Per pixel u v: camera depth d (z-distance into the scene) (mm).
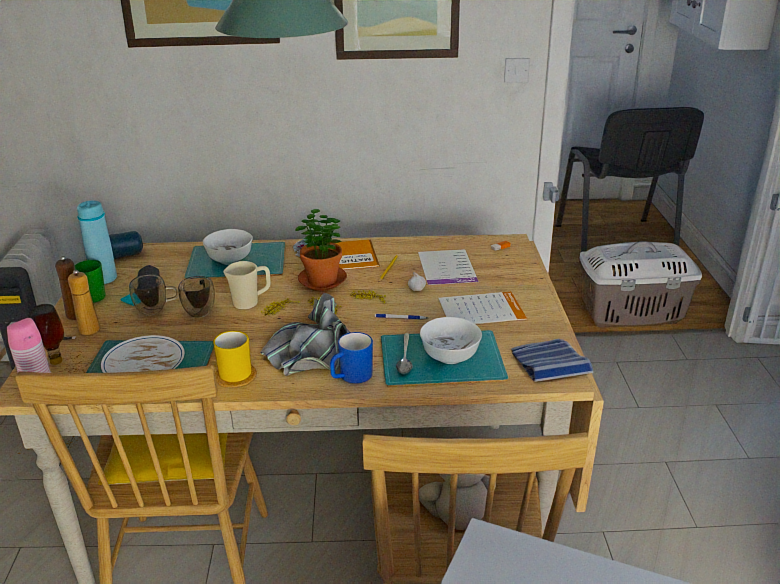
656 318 3370
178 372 1615
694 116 3574
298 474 2631
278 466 2666
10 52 2623
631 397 2978
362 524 2431
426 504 1846
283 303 2143
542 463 1438
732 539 2349
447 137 2827
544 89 2749
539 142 2847
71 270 2027
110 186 2879
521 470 1443
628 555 2306
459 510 1750
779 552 2299
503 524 1831
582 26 4148
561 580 1195
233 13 1683
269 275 2136
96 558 2314
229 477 1980
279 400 1771
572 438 1420
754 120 3369
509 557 1237
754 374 3095
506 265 2333
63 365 1899
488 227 3011
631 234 4237
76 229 2960
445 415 1867
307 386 1817
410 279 2194
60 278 2029
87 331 2010
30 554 2326
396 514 1864
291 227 2986
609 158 3672
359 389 1805
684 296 3325
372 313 2100
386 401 1779
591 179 4589
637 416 2877
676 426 2823
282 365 1852
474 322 2049
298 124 2786
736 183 3561
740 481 2569
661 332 3371
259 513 2475
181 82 2697
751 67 3376
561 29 2629
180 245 2476
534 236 3016
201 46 2638
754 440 2747
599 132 4449
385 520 1568
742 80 3465
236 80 2700
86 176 2856
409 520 1847
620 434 2790
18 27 2583
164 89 2707
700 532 2378
